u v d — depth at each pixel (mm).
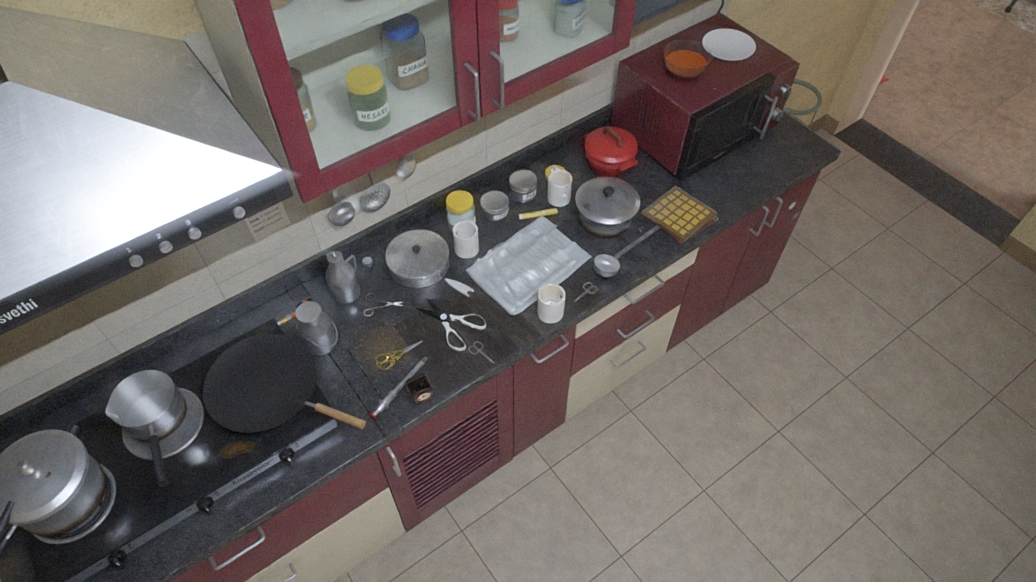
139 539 1661
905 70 4069
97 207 1136
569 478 2679
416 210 2241
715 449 2740
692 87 2243
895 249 3305
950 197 3489
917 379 2907
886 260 3268
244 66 1336
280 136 1385
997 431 2770
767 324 3071
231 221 1251
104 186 1139
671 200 2311
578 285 2132
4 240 1088
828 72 3409
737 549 2520
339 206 1994
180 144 1180
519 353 1999
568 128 2436
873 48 3339
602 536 2552
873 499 2619
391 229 2229
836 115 3684
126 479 1713
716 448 2742
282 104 1335
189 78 1354
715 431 2784
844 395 2868
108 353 1908
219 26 1347
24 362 1767
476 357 1990
